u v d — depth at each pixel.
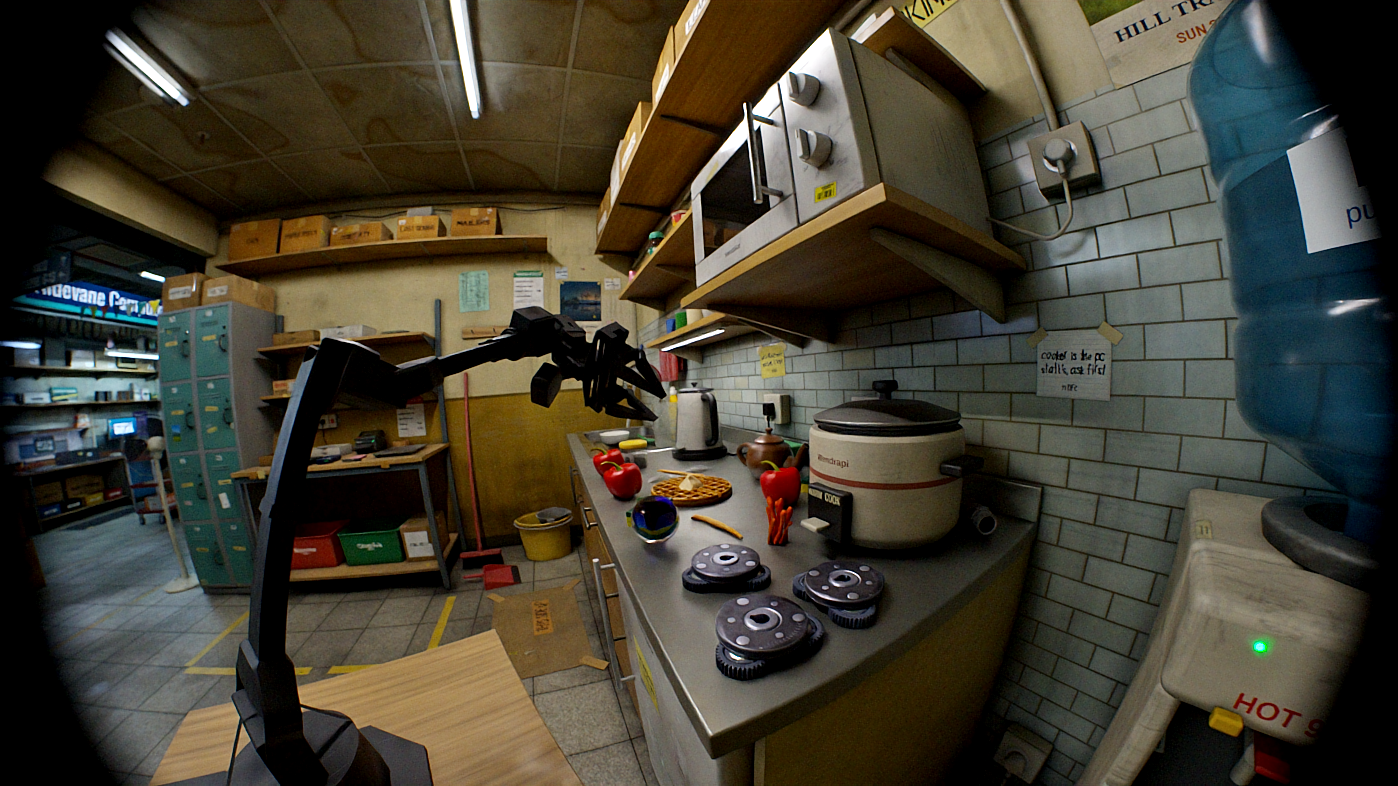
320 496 1.733
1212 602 0.096
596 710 0.980
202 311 1.045
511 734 0.279
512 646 1.274
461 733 0.267
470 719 0.289
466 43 0.894
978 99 0.410
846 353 0.817
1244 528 0.129
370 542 1.570
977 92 0.396
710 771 0.267
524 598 1.659
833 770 0.269
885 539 0.411
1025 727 0.392
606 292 2.516
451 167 1.727
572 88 1.325
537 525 2.063
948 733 0.396
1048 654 0.387
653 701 0.503
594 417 2.537
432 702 0.300
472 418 2.187
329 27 0.607
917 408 0.430
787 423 1.060
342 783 0.132
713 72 0.851
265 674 0.126
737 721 0.207
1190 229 0.207
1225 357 0.196
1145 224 0.255
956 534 0.449
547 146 1.752
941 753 0.402
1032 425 0.442
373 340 1.713
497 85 1.198
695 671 0.263
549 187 2.220
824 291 0.624
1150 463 0.284
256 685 0.117
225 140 0.786
